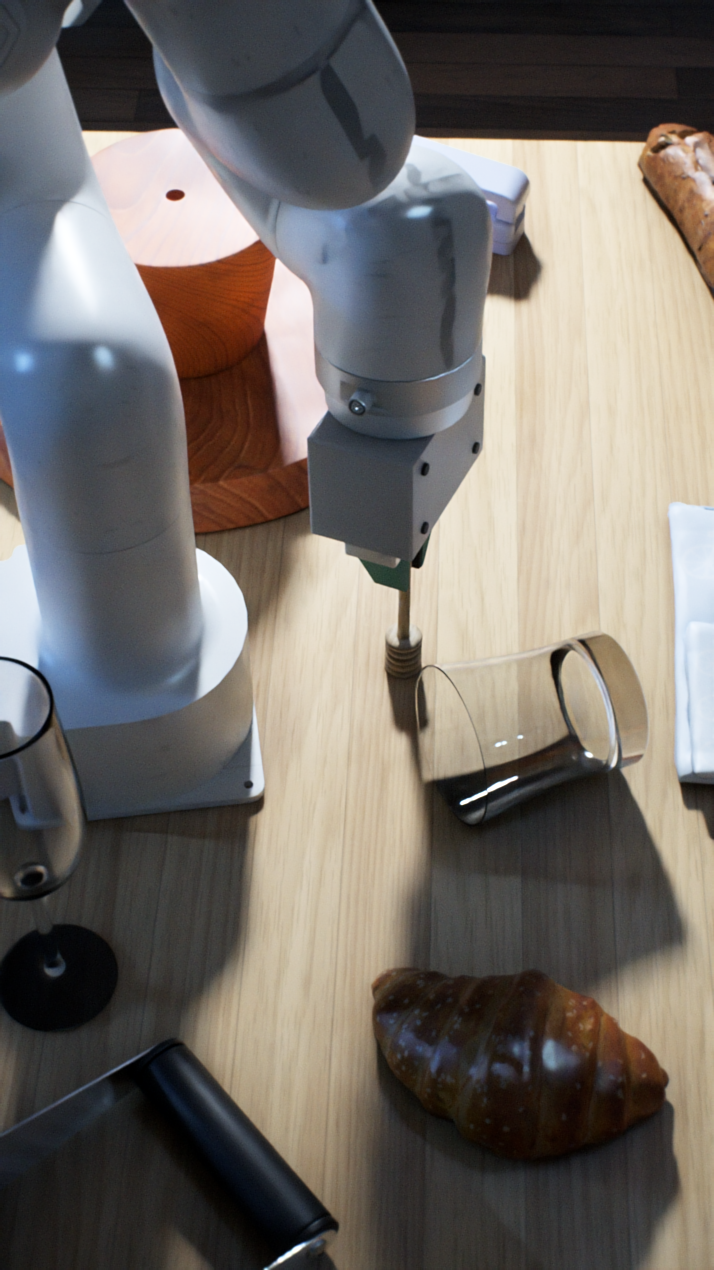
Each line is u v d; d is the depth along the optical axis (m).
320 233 0.797
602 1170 0.835
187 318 1.077
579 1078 0.815
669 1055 0.870
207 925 0.918
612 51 2.876
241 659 0.936
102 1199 0.830
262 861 0.941
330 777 0.973
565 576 1.059
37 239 0.809
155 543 0.850
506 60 2.865
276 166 0.722
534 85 2.823
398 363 0.817
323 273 0.806
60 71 0.821
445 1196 0.829
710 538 1.060
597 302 1.207
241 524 1.083
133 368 0.778
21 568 0.968
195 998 0.893
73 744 0.911
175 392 0.807
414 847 0.945
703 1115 0.851
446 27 2.924
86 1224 0.823
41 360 0.774
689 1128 0.847
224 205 1.072
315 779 0.972
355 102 0.706
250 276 1.071
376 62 0.708
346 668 1.019
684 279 1.220
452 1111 0.826
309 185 0.728
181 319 1.077
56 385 0.772
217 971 0.902
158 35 0.680
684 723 0.980
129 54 2.891
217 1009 0.889
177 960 0.906
